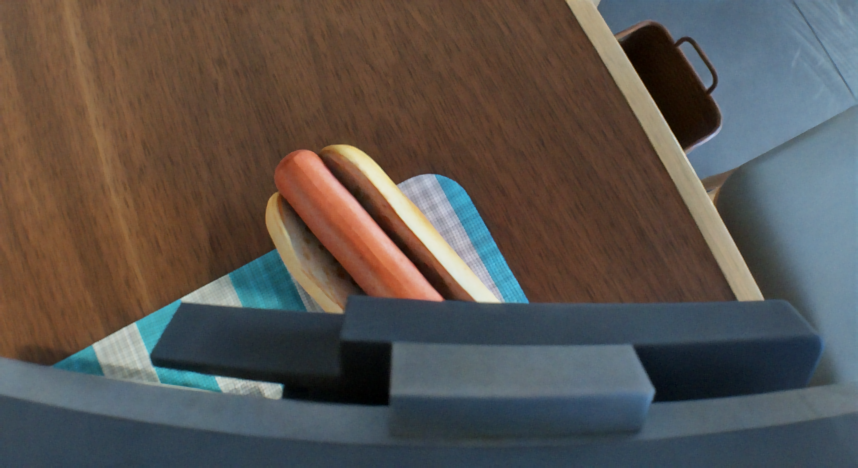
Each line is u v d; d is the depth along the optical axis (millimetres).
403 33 246
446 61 243
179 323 53
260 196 223
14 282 206
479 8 251
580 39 249
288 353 52
